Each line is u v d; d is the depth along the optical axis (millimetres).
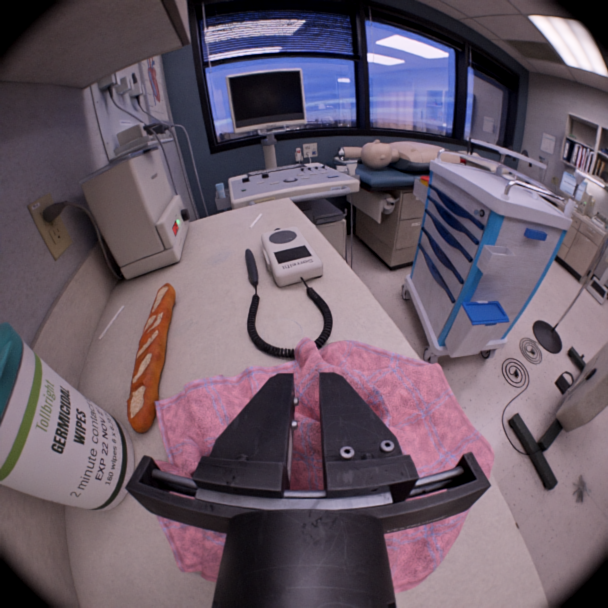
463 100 1473
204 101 1123
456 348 863
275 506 63
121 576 68
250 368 236
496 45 874
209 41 818
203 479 65
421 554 95
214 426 185
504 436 795
